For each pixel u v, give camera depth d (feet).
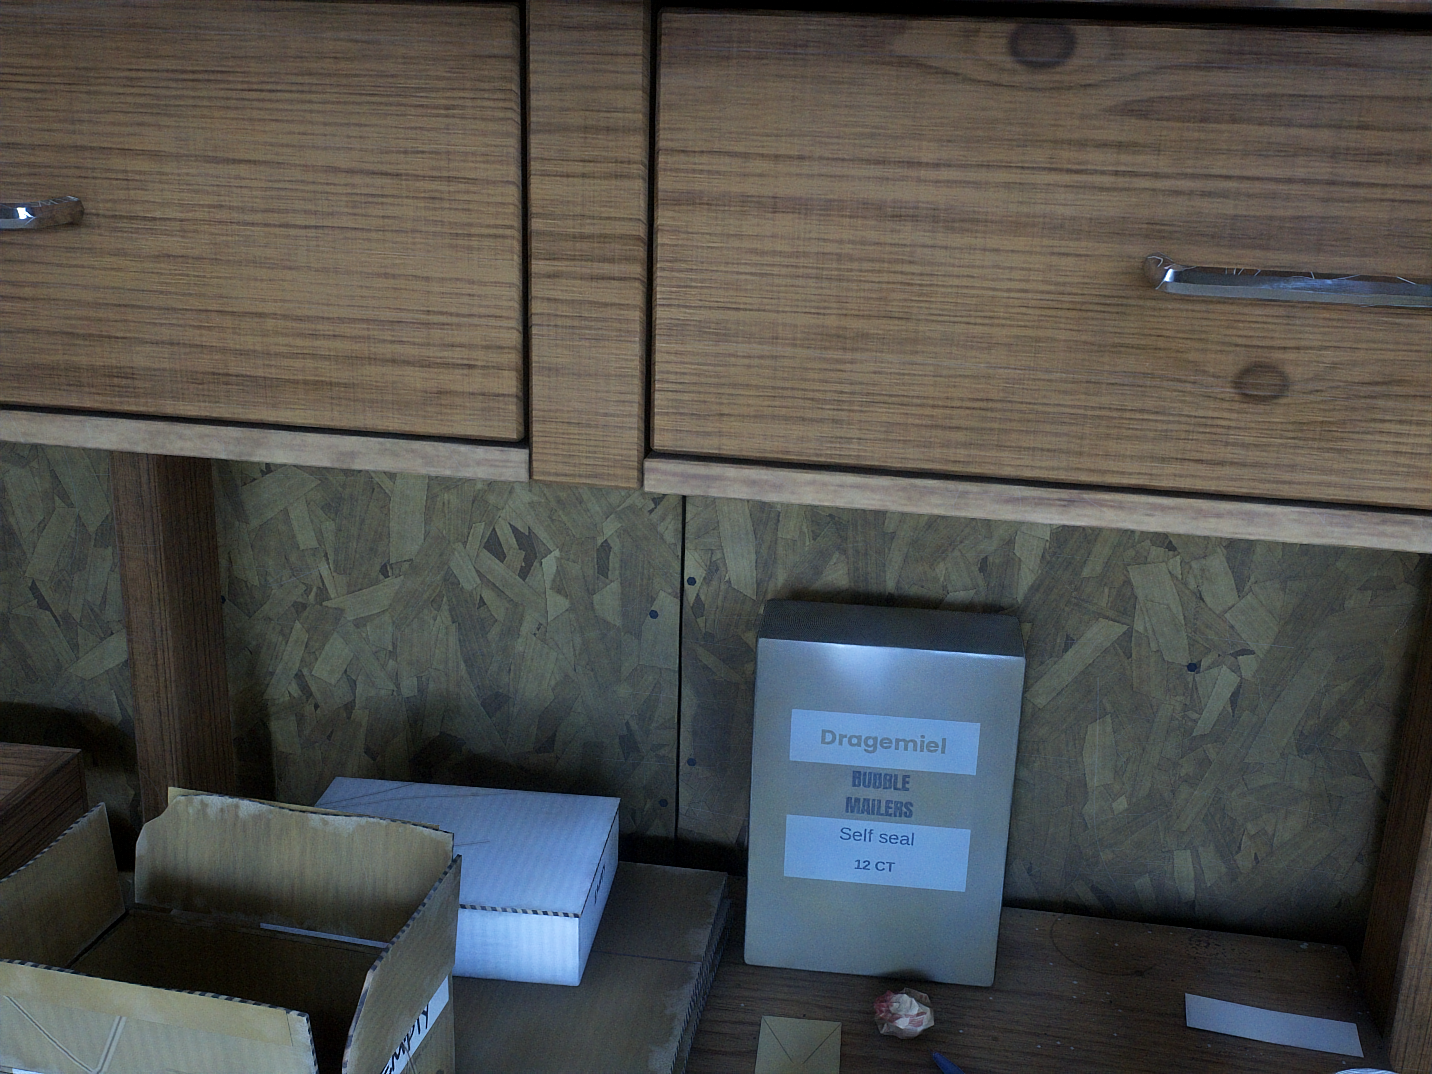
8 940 2.822
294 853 3.085
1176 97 1.492
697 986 3.557
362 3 1.597
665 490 1.703
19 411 1.812
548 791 4.389
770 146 1.571
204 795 3.114
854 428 1.646
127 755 4.594
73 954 3.006
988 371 1.603
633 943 3.671
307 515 4.252
